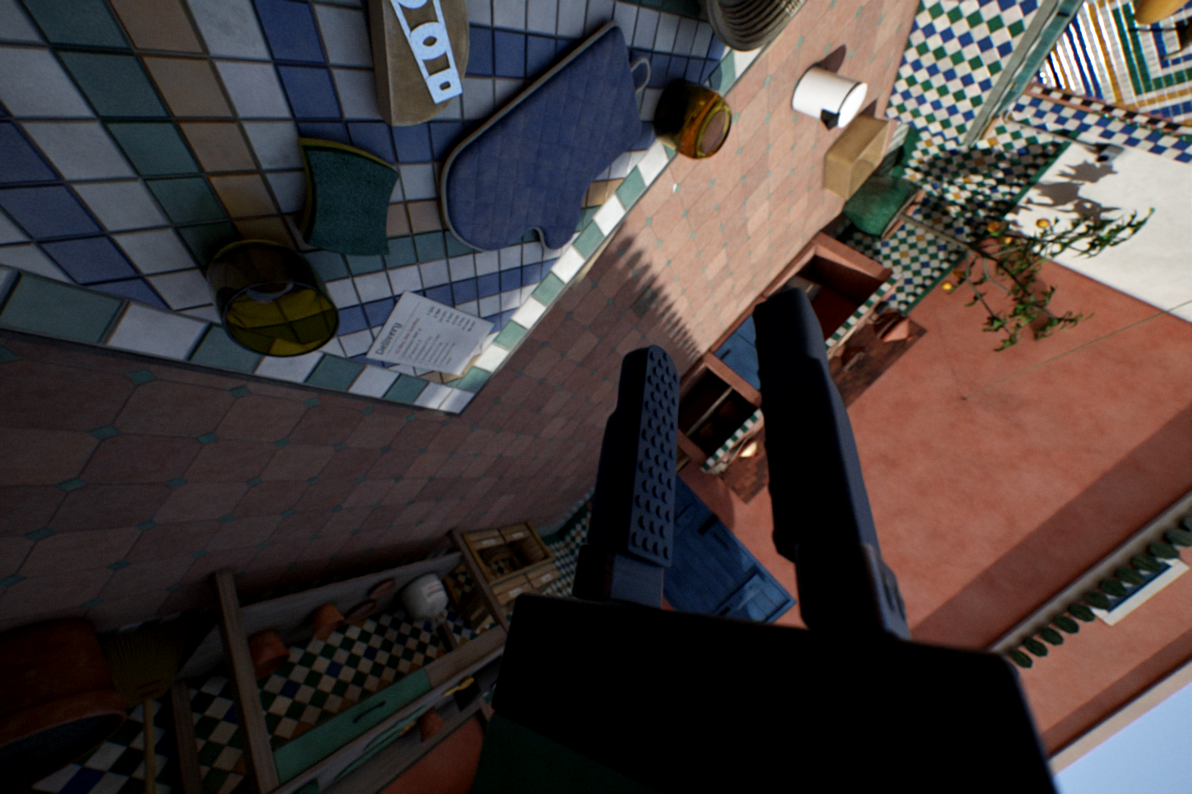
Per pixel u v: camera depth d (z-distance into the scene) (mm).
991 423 3091
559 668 65
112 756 1317
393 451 1728
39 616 1187
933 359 3332
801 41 1651
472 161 380
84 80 228
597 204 551
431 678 1794
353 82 303
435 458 1971
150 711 1359
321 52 282
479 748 2157
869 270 3142
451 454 2040
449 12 291
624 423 96
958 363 3254
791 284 3518
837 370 3620
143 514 1183
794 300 81
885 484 3305
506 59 359
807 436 64
